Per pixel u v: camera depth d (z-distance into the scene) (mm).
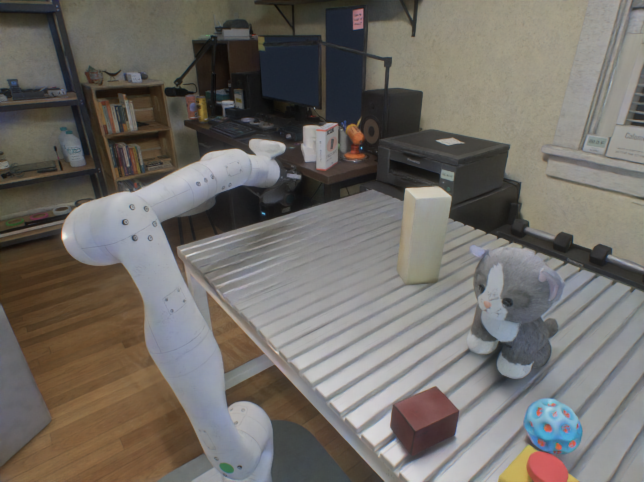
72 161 2612
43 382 1606
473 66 1725
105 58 2774
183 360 586
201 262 1011
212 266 993
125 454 1328
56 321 1950
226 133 2197
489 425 600
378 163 1657
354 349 729
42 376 1634
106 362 1704
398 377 682
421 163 1482
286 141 2084
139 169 2881
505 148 1523
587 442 561
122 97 2693
